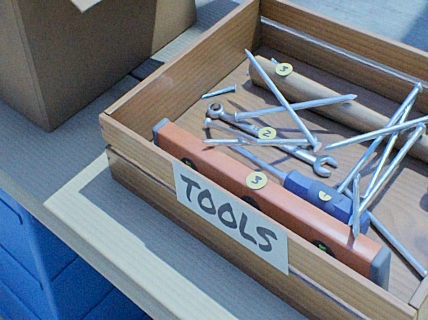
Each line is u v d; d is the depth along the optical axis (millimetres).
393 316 514
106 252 689
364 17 1839
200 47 813
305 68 868
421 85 764
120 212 729
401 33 1762
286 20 866
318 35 838
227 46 855
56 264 945
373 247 571
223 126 747
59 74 828
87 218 728
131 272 666
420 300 508
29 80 811
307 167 731
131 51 915
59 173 787
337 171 722
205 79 840
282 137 772
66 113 856
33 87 812
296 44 872
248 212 594
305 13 837
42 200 757
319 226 595
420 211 668
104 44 872
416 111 781
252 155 726
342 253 582
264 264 614
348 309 556
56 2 792
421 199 679
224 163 670
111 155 742
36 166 801
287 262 585
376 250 569
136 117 759
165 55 949
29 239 899
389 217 666
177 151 706
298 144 739
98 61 873
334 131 770
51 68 815
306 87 787
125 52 906
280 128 785
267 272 616
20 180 786
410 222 658
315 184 666
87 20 837
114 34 881
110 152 741
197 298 634
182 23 981
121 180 754
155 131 721
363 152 739
